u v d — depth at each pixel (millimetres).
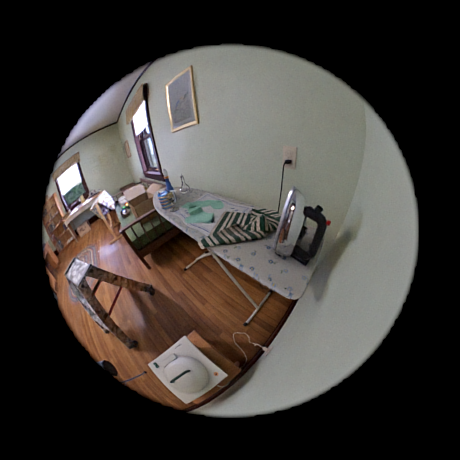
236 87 451
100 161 2319
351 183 412
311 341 199
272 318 967
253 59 269
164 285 1290
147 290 1153
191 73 466
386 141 95
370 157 226
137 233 1288
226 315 1032
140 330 878
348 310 143
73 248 1894
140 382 431
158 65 456
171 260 1564
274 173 659
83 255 1686
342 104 235
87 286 502
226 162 828
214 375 319
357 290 149
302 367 138
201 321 995
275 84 345
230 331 917
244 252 474
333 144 380
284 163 530
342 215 514
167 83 606
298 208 330
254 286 1232
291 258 431
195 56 334
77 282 457
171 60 389
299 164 541
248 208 700
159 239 1455
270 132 534
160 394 383
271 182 703
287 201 342
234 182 886
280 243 403
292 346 286
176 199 887
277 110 438
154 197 985
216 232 558
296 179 595
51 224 1325
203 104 633
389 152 96
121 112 1598
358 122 238
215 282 1303
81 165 1854
